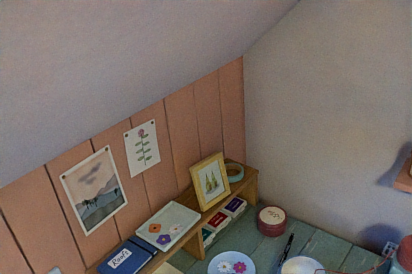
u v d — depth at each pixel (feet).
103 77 1.738
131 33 1.482
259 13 2.680
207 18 1.971
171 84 2.947
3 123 1.424
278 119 4.117
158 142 3.367
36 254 2.644
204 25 2.055
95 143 2.804
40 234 2.627
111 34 1.365
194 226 3.314
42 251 2.680
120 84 2.026
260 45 3.822
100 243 3.139
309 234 3.750
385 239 3.868
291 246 3.639
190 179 3.920
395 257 3.061
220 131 4.118
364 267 3.320
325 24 3.249
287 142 4.182
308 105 3.769
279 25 3.565
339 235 4.291
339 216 4.161
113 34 1.376
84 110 2.015
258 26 3.113
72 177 2.715
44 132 1.886
